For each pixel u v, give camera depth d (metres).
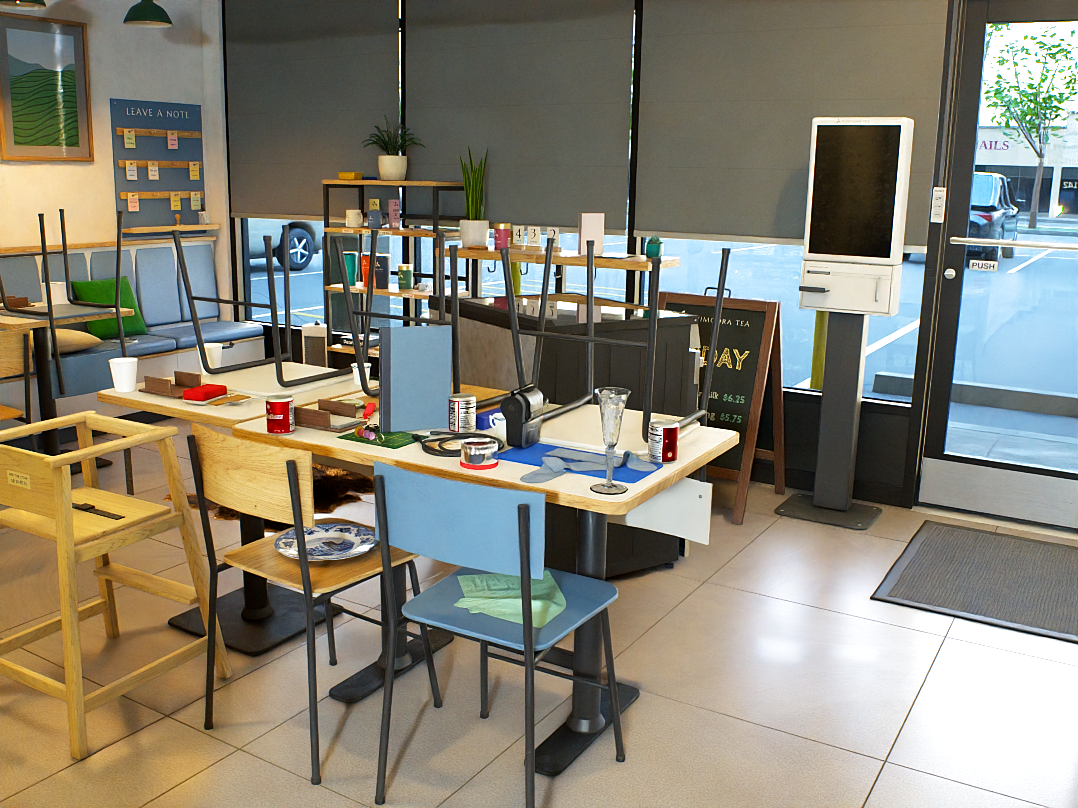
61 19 5.171
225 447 2.228
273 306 2.756
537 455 2.262
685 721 2.568
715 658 2.915
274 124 5.793
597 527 2.367
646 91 4.560
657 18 4.469
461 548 1.944
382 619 2.773
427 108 5.208
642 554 3.491
